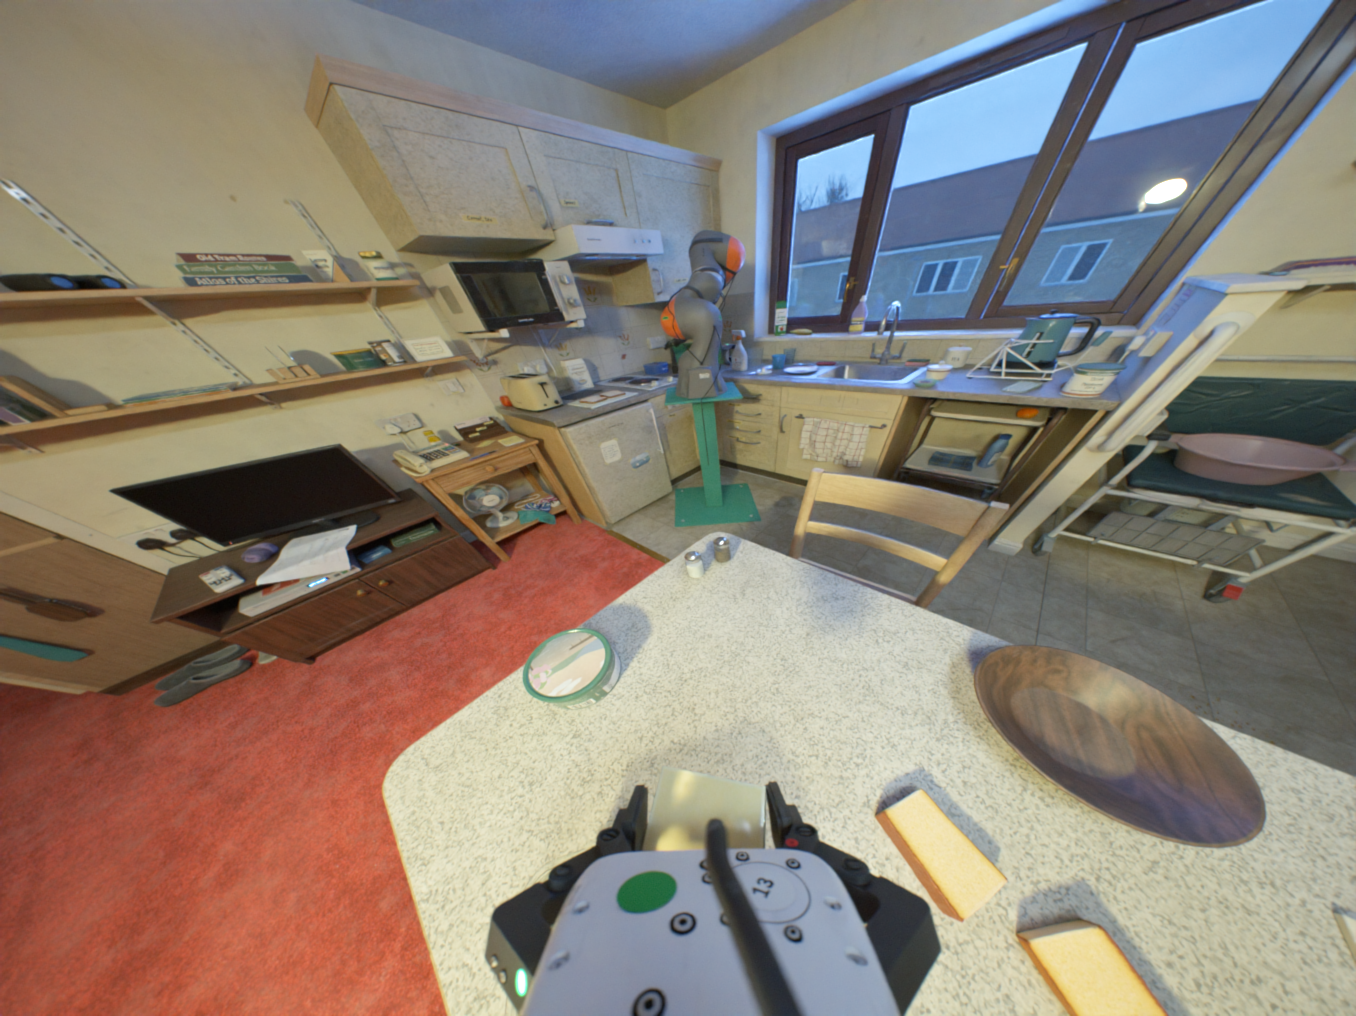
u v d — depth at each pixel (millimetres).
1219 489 1043
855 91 1288
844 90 1291
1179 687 981
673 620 609
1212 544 1136
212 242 985
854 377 1856
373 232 1191
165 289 862
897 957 102
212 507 1103
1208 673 1006
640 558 1705
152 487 1007
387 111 920
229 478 1080
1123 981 253
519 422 1670
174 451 1103
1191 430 1264
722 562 723
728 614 609
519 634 1363
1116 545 1299
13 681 1102
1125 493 1179
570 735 459
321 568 1185
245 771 1015
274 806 931
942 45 1105
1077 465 1148
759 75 1400
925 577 1426
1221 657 1042
